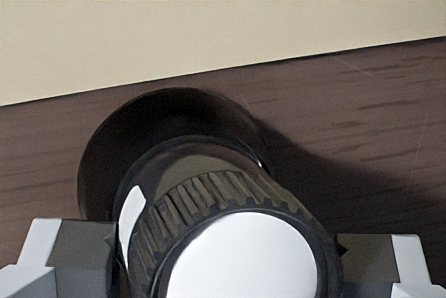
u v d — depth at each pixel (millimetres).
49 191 187
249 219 142
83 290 154
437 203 207
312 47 182
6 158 182
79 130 184
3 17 168
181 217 139
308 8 180
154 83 184
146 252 142
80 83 174
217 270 141
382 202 204
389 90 196
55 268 152
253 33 179
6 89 172
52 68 172
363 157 199
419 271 153
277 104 191
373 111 196
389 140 199
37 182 185
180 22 175
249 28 179
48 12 170
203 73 186
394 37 186
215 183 144
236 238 141
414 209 206
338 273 144
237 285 142
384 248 159
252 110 190
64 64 173
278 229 143
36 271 150
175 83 185
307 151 196
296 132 194
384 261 155
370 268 154
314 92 192
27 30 170
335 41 183
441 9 186
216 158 158
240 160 160
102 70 175
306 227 140
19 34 169
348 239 161
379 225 205
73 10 170
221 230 141
